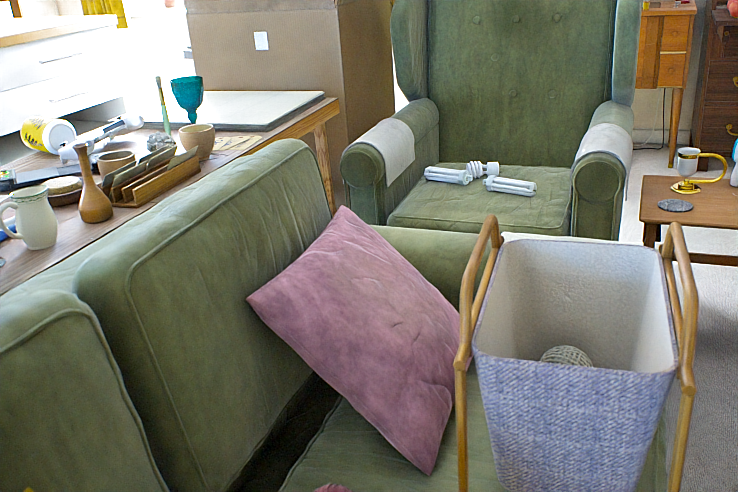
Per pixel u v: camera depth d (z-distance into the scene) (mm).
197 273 956
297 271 1089
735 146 1992
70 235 1234
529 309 1174
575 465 890
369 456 1091
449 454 1091
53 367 736
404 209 2048
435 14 2409
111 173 1357
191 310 941
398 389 1059
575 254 1125
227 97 2116
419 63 2415
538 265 1149
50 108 2866
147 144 1633
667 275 1000
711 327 2163
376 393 1041
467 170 2161
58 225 1284
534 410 861
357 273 1144
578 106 2309
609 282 1122
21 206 1151
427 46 2484
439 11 2398
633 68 2097
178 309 922
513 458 916
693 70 3680
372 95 2371
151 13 4627
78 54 2913
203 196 1042
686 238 2753
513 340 1159
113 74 3161
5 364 695
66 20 3037
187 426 928
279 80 2217
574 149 2350
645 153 3743
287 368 1138
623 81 2115
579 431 858
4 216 1350
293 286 1059
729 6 2994
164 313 901
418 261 1395
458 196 2083
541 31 2282
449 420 1162
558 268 1140
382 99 2464
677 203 1946
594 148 1798
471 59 2391
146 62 4899
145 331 877
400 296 1170
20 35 2688
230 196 1063
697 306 799
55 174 1533
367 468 1069
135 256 883
